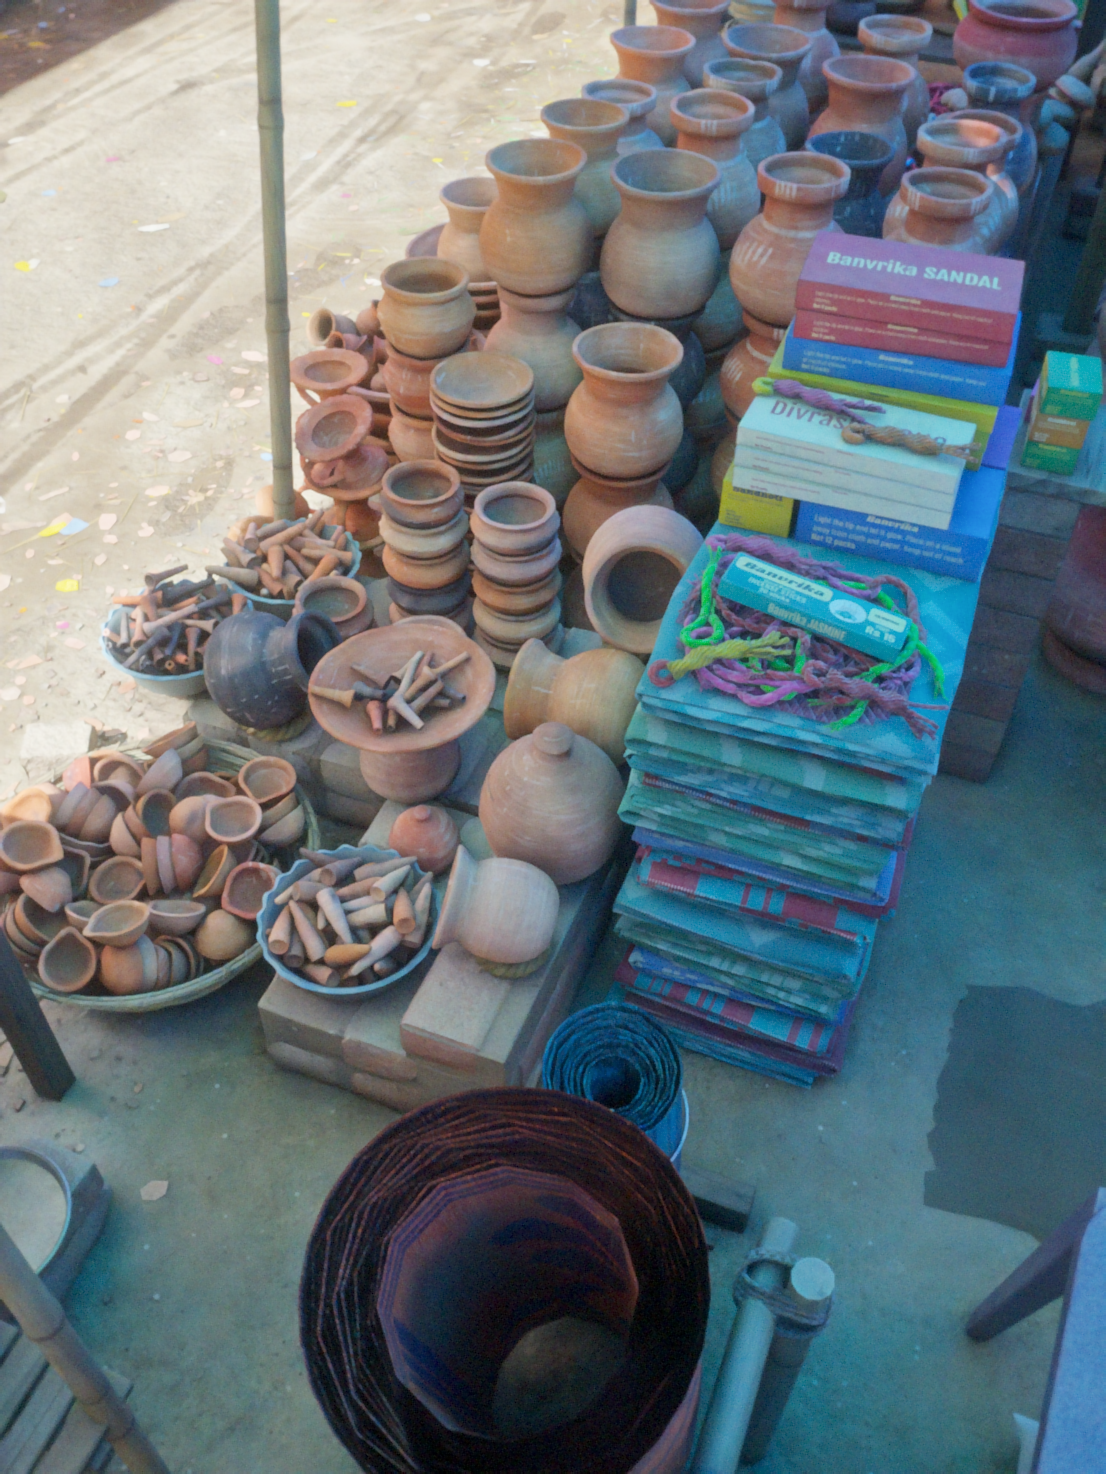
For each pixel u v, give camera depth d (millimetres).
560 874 1690
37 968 1856
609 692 1773
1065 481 1782
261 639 1943
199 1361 1545
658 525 1861
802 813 1451
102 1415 1094
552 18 4918
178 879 1812
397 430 2281
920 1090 1807
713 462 2321
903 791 1386
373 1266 930
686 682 1406
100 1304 1589
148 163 3947
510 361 2129
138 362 3130
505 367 2130
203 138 4085
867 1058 1842
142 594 2187
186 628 2143
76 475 2802
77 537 2651
